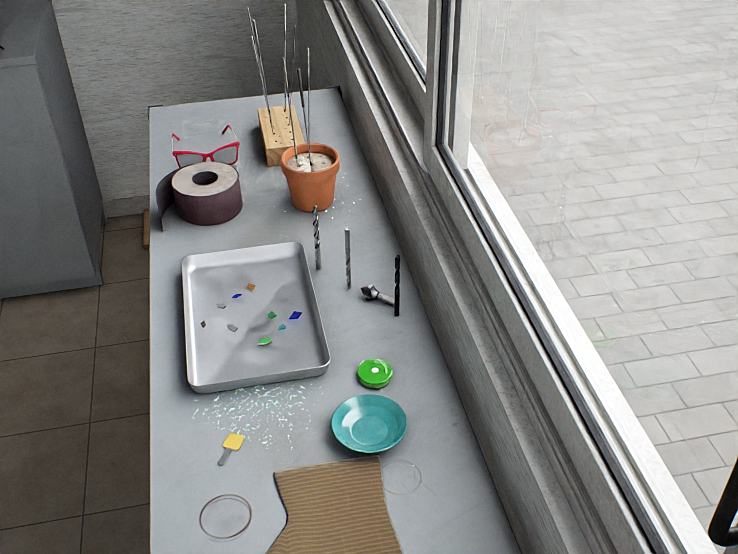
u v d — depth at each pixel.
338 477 1.032
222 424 1.108
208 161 1.635
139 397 2.307
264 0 2.632
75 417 2.252
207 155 1.590
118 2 2.542
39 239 2.471
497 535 0.972
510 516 1.046
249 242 1.425
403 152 1.479
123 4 2.549
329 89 1.873
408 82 1.577
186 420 1.114
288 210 1.499
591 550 0.848
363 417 1.110
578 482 0.893
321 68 2.265
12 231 2.435
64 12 2.527
